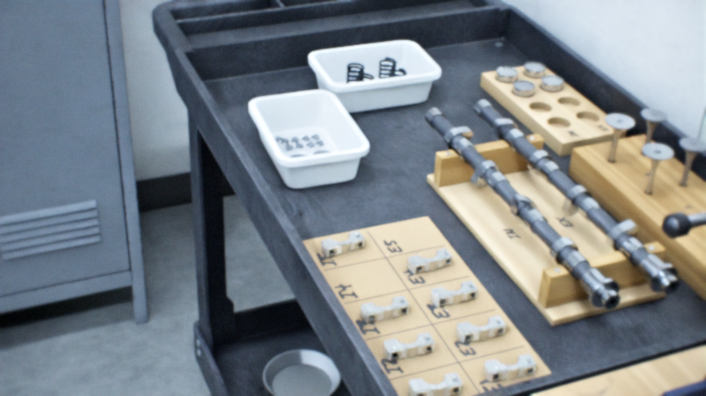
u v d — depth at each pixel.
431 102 1.751
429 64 1.744
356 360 1.144
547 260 1.365
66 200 2.169
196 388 2.251
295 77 1.809
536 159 1.458
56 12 1.949
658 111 1.515
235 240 2.716
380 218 1.453
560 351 1.233
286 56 1.817
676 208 1.423
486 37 1.965
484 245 1.401
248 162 1.441
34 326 2.400
